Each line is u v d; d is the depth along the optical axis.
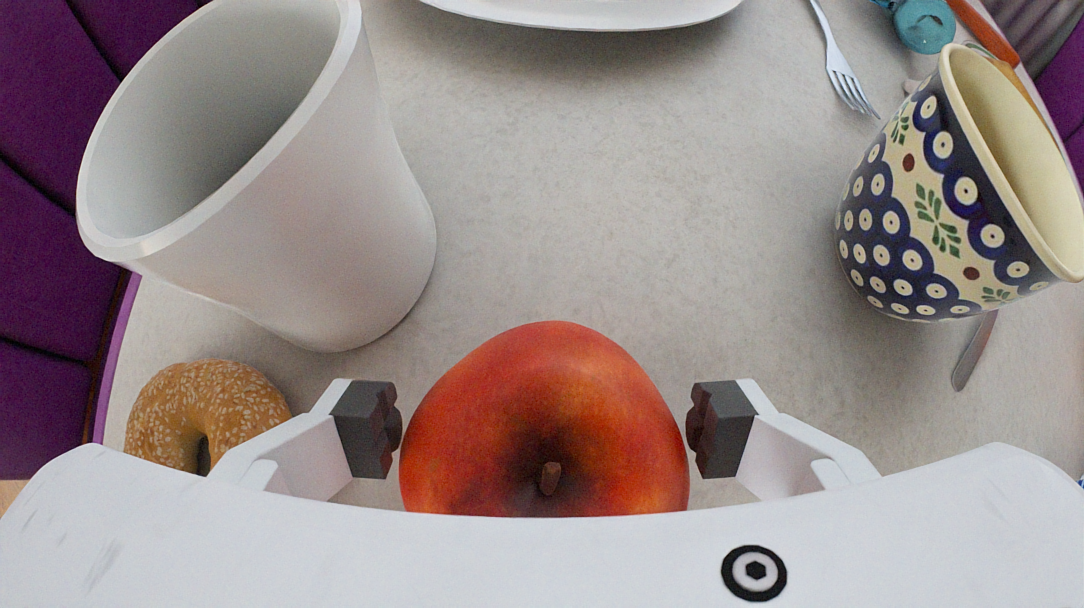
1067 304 0.168
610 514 0.079
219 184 0.112
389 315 0.136
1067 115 0.374
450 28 0.192
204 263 0.063
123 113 0.067
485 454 0.082
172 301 0.146
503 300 0.151
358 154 0.080
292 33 0.089
